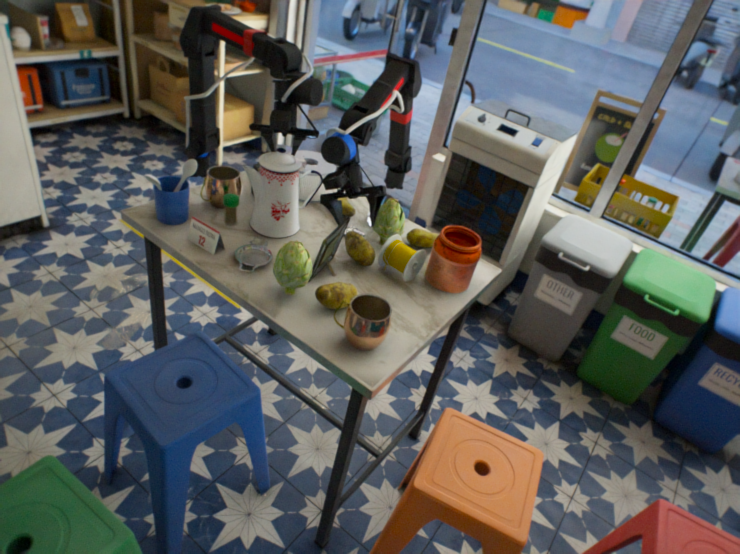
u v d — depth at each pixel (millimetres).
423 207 2828
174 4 2755
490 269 1376
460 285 1245
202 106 1338
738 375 1799
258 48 1188
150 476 1187
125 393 1181
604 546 1372
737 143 4478
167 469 1134
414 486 1139
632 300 1911
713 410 1908
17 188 2113
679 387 1956
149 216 1266
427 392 1652
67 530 927
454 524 1133
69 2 3115
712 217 2428
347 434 1122
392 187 1644
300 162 1255
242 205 1393
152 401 1180
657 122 3233
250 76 3206
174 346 1324
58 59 2878
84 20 3005
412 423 1650
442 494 1133
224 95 3210
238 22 1215
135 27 3152
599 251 2015
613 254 2022
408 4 5976
